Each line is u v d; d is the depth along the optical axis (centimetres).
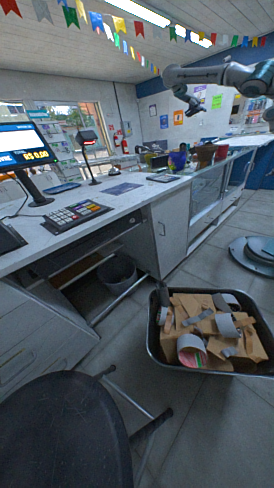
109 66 318.3
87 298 114.1
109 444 26.1
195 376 72.3
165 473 52.8
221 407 63.6
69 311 72.8
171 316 58.7
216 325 54.4
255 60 291.6
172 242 95.2
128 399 55.1
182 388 69.5
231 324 49.5
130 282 101.3
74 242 45.5
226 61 314.9
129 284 101.9
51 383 33.5
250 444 55.7
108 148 493.3
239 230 164.2
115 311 103.3
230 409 62.9
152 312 64.5
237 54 300.5
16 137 49.6
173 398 67.2
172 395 68.0
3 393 49.2
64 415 29.2
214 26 230.7
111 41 235.0
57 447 26.2
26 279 46.0
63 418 28.9
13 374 48.9
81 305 109.8
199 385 69.7
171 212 78.8
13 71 283.5
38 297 47.3
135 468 54.1
